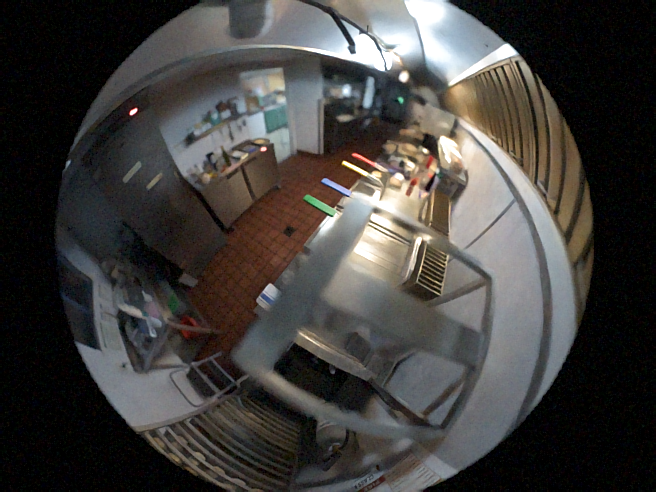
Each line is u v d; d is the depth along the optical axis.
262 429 0.437
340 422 0.124
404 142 2.010
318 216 2.285
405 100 4.920
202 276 1.724
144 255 0.953
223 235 1.780
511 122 0.136
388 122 5.608
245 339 0.198
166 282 1.370
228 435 0.236
